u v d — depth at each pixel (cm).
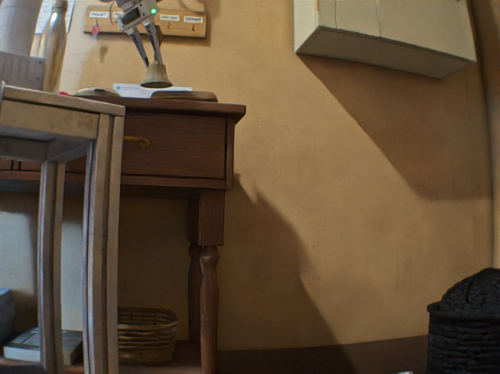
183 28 133.5
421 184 150.4
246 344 131.2
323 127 143.2
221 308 130.5
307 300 136.9
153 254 127.3
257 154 137.2
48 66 87.2
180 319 127.4
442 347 86.5
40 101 52.9
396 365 140.5
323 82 144.8
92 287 56.8
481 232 155.7
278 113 140.0
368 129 147.2
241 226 134.1
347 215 142.5
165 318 114.6
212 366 91.6
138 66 130.9
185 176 91.7
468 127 158.4
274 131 139.2
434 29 132.5
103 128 59.3
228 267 132.1
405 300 145.2
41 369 68.6
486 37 159.0
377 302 142.5
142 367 92.8
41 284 76.2
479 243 155.0
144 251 126.8
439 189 152.2
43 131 53.4
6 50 59.0
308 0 130.0
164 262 127.8
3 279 115.7
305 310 136.5
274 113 139.7
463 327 82.5
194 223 121.5
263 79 139.9
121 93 114.6
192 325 119.7
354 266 141.6
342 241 141.3
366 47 134.8
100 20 127.4
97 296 57.2
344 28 123.9
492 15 153.2
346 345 137.9
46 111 53.7
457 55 133.8
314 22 124.8
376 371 138.6
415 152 151.0
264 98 139.4
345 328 139.1
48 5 124.6
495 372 78.6
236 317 131.3
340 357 136.0
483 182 157.9
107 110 59.8
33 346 89.9
